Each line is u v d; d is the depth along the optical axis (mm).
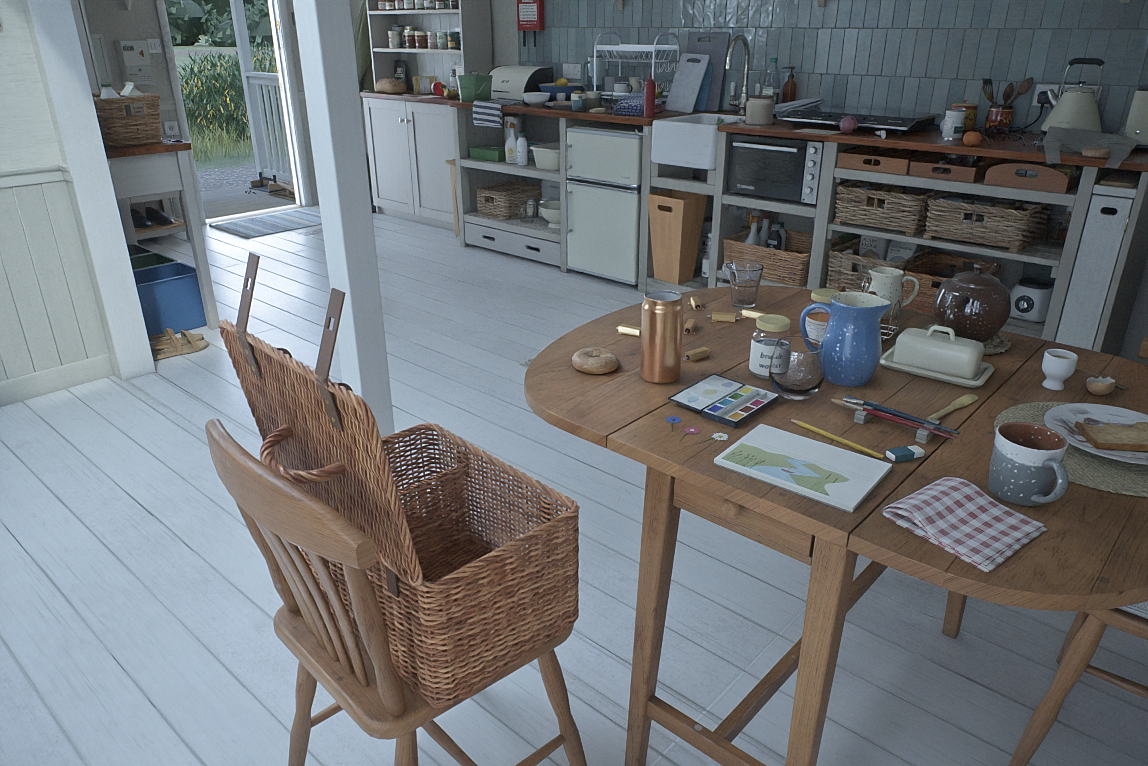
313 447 1138
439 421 2988
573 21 4859
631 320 1781
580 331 1720
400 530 1012
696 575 2155
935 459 1211
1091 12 3177
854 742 1655
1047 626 1969
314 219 6011
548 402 1398
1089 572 965
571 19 4864
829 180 3499
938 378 1468
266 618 2005
